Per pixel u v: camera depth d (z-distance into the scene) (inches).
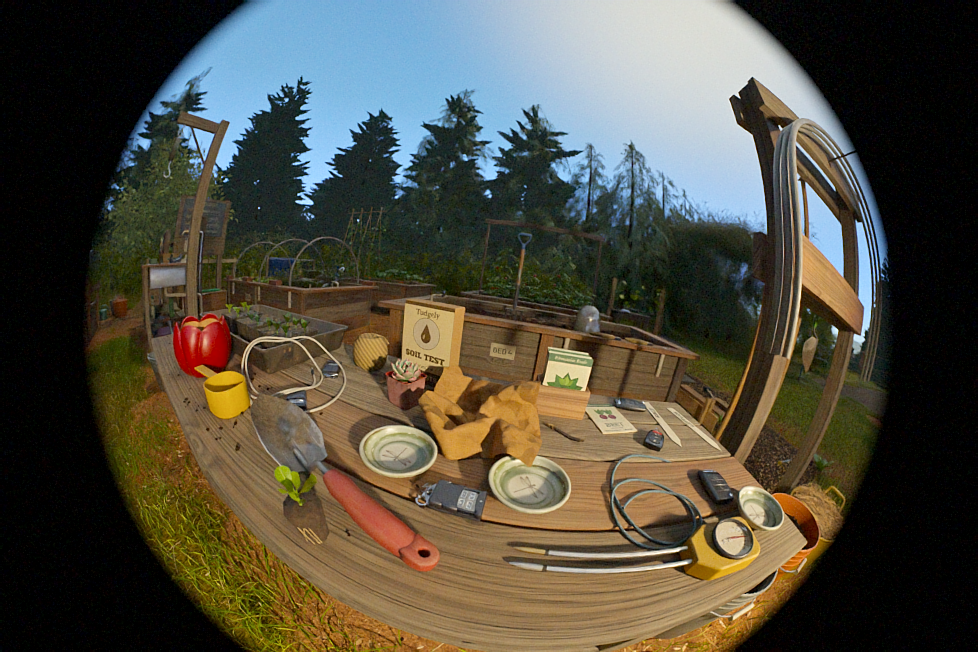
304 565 3.45
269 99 216.31
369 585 3.75
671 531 5.93
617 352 63.75
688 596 2.53
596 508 8.17
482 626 3.09
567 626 2.93
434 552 5.26
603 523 7.24
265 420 8.18
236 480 4.89
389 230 462.76
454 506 7.45
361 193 407.69
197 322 10.36
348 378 17.24
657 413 17.49
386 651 5.84
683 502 7.39
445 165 406.73
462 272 333.58
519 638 2.67
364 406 14.07
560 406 16.47
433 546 5.49
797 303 7.36
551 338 64.72
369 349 18.67
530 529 7.22
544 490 9.10
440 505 7.45
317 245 395.85
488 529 7.08
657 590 3.38
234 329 18.09
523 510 7.36
